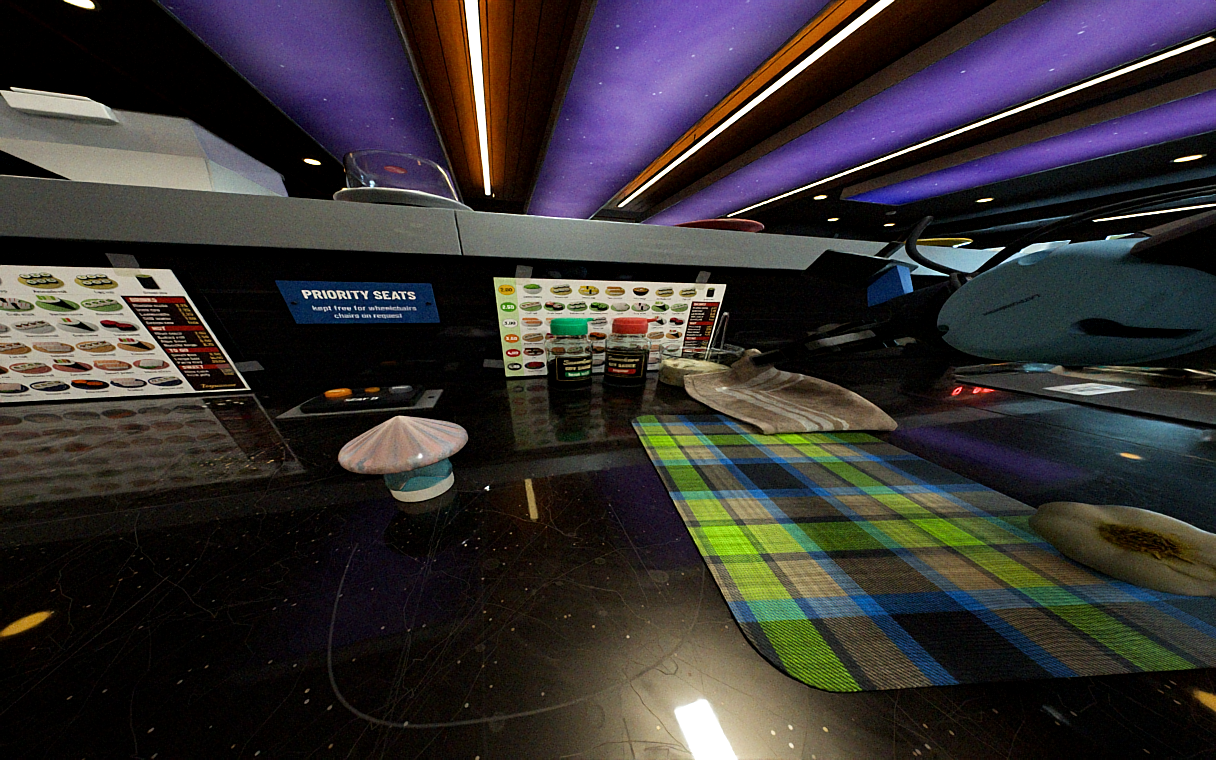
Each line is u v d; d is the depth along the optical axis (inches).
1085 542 5.07
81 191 9.99
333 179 134.26
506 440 9.87
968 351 4.56
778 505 6.72
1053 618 4.35
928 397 14.88
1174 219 167.46
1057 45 53.23
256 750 3.05
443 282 14.62
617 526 6.13
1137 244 3.08
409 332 15.44
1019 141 86.48
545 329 16.69
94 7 55.21
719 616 4.39
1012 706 3.43
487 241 13.52
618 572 5.09
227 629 4.16
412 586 4.81
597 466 8.36
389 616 4.35
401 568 5.13
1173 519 4.90
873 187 120.11
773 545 5.61
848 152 91.50
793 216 185.46
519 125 91.04
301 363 14.99
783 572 5.05
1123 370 20.88
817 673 3.68
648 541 5.76
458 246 13.35
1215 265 2.77
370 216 12.10
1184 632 4.17
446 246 13.24
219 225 11.19
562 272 15.70
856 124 77.18
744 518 6.31
